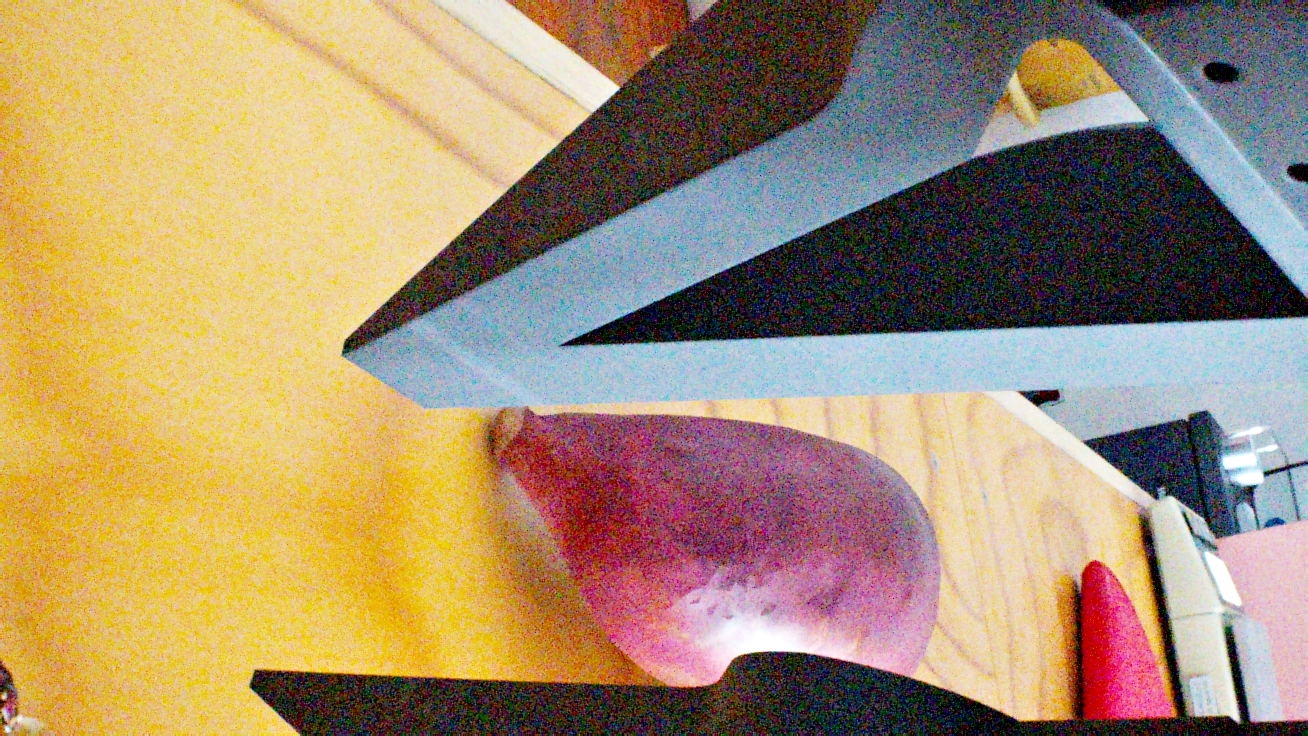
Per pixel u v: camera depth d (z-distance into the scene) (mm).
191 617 369
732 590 478
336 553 425
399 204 489
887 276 170
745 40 154
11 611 321
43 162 356
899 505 517
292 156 444
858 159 147
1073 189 168
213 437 390
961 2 131
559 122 602
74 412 349
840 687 112
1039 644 1106
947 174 172
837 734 111
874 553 498
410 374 183
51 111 361
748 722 114
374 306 466
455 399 186
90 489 349
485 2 568
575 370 179
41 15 364
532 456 498
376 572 439
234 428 398
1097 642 1197
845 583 491
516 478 502
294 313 430
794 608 484
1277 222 147
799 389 177
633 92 163
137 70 392
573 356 177
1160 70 134
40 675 324
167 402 378
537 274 166
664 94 159
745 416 706
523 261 165
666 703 131
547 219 165
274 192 433
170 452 375
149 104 393
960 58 136
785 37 150
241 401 403
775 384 177
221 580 381
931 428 971
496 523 501
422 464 471
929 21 133
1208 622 1563
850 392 176
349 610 424
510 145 563
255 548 395
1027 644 1075
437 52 530
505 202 171
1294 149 139
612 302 169
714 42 157
